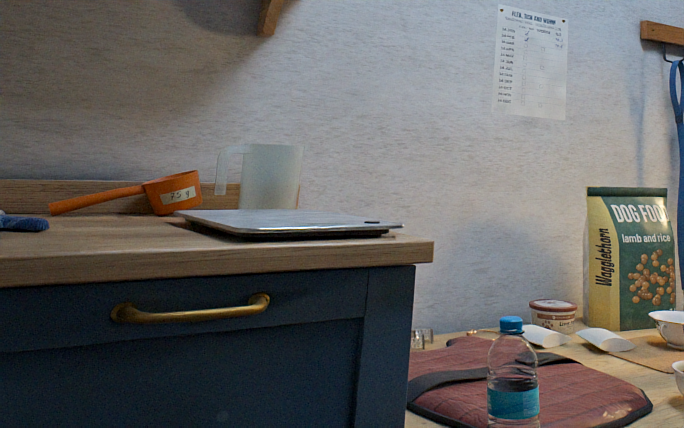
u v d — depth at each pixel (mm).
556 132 1528
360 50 1291
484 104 1430
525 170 1455
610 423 800
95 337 583
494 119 1437
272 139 1159
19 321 556
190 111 1093
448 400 831
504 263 1375
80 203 905
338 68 1257
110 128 1023
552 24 1588
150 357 610
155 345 614
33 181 923
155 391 606
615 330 1298
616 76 1679
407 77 1337
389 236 790
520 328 749
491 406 718
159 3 1101
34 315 562
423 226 1288
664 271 1381
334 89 1244
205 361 634
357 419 695
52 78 994
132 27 1070
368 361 714
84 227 770
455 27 1430
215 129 1109
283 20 1216
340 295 712
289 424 664
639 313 1328
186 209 953
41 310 566
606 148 1607
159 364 612
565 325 1258
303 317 686
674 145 1748
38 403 558
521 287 1386
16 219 712
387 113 1295
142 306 608
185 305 628
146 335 605
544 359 998
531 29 1547
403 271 758
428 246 765
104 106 1025
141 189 948
